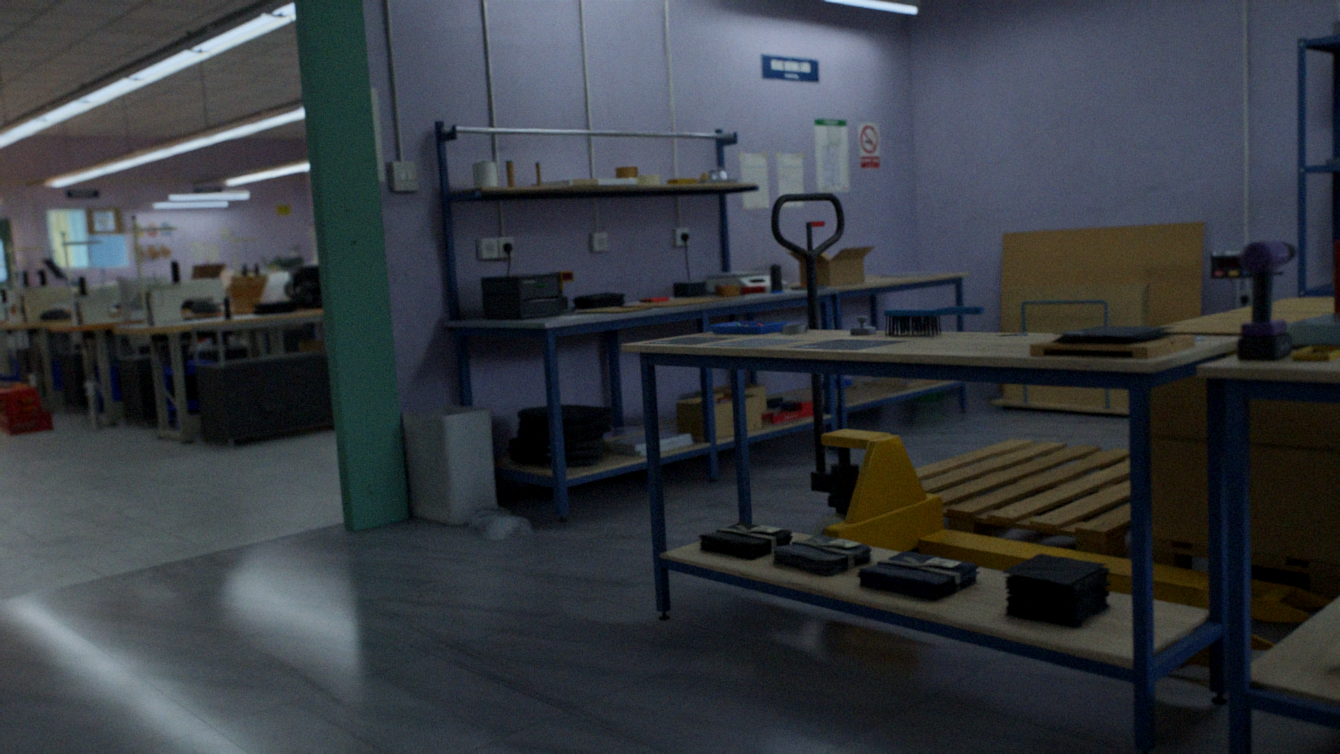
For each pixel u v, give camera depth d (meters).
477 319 4.898
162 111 15.882
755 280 5.638
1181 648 2.317
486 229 5.066
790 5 6.371
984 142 6.839
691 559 3.151
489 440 4.665
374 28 4.660
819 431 3.707
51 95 13.920
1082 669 2.307
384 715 2.709
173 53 7.441
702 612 3.310
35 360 9.759
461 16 4.936
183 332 7.426
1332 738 2.285
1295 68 5.554
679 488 4.998
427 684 2.888
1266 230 5.741
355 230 4.530
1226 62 5.782
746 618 3.233
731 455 5.683
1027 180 6.665
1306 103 5.537
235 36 6.917
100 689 3.002
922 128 7.144
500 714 2.670
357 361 4.558
